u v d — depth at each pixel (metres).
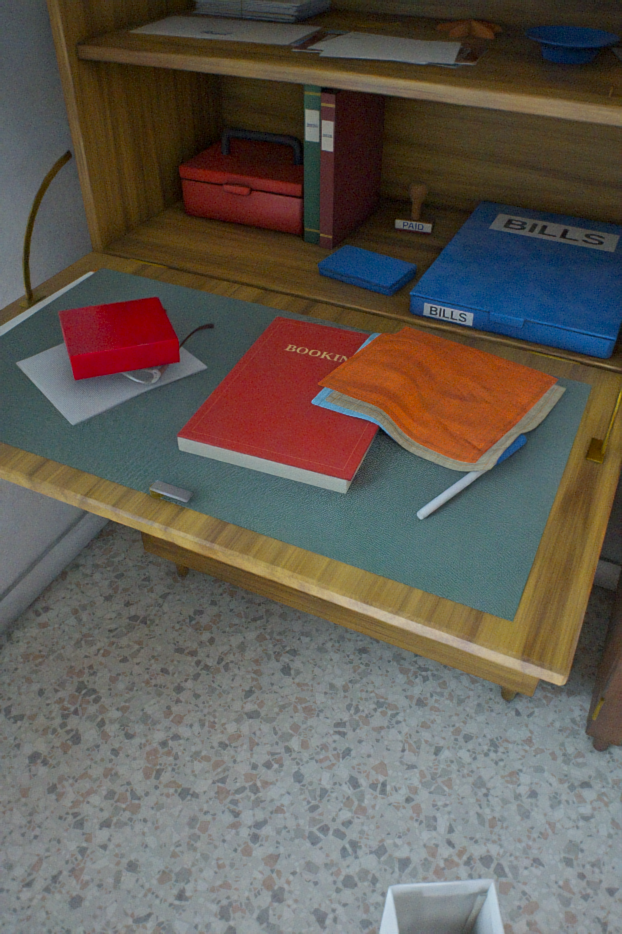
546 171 1.077
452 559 0.625
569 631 0.571
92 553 1.586
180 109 1.136
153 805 1.180
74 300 0.959
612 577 1.487
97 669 1.370
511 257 0.975
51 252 1.276
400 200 1.196
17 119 1.126
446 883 0.713
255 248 1.064
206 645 1.410
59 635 1.427
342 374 0.792
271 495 0.684
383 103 1.062
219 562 1.362
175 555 1.411
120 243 1.079
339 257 1.003
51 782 1.207
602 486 0.694
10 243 1.187
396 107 1.116
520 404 0.783
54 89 1.175
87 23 0.915
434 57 0.826
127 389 0.804
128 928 1.045
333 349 0.834
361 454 0.698
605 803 1.178
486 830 1.149
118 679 1.354
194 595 1.501
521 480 0.699
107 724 1.287
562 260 0.969
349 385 0.776
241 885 1.090
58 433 0.753
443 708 1.309
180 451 0.732
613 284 0.920
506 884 1.089
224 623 1.449
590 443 0.741
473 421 0.761
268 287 0.979
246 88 1.199
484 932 0.747
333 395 0.764
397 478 0.701
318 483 0.691
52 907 1.065
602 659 1.233
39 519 1.451
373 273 0.968
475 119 1.077
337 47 0.862
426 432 0.747
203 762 1.235
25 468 0.714
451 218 1.143
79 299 0.961
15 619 1.453
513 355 0.861
